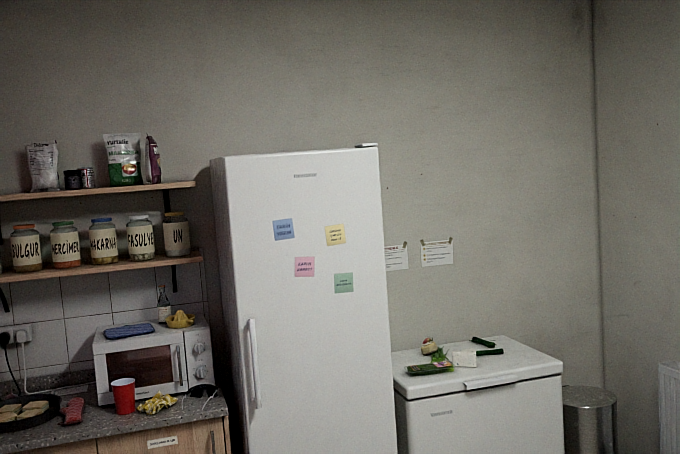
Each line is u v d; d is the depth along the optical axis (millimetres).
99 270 2698
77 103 2862
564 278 3605
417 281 3365
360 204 2563
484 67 3382
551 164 3531
